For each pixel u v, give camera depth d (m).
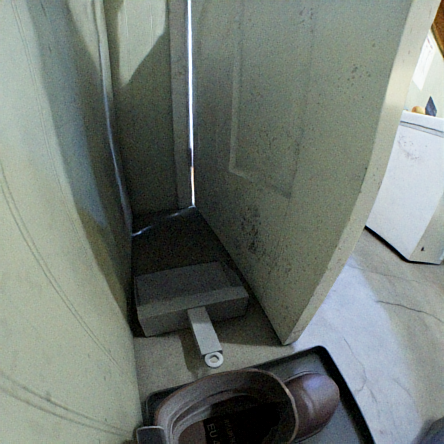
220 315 0.377
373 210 0.708
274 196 0.244
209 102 0.288
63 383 0.106
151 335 0.366
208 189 0.541
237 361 0.338
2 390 0.053
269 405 0.266
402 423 0.244
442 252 0.642
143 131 0.458
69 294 0.138
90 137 0.173
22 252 0.076
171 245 0.573
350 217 0.137
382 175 0.092
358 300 0.442
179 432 0.223
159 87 0.297
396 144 0.313
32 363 0.079
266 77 0.101
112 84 0.228
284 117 0.140
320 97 0.072
